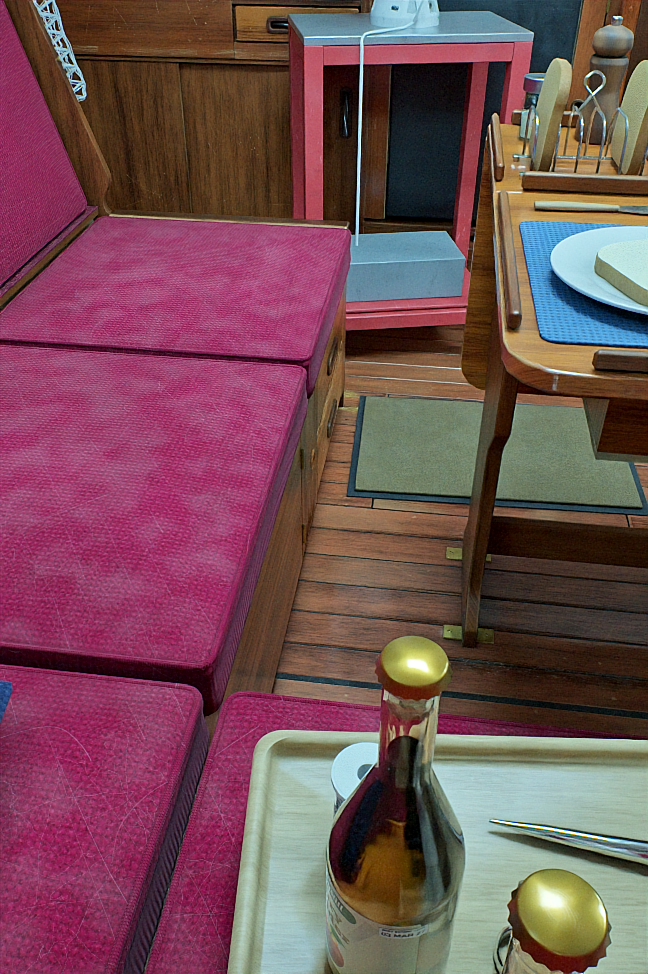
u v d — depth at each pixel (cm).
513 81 176.5
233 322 131.6
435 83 209.5
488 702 127.9
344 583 149.0
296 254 154.4
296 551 136.9
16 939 56.3
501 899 51.6
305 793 57.5
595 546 135.7
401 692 33.2
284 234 163.1
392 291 207.9
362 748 52.2
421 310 207.4
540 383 60.7
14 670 76.3
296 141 204.6
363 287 206.2
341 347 181.2
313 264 151.8
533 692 129.5
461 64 206.2
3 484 95.9
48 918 57.6
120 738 69.5
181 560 87.0
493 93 209.0
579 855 54.0
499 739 59.5
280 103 220.3
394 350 220.3
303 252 155.6
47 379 116.3
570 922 25.5
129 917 58.4
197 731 73.5
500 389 106.8
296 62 194.2
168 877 66.3
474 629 134.3
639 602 145.4
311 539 158.5
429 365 213.6
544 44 201.2
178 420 107.4
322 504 167.5
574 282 67.1
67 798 64.7
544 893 26.2
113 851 61.9
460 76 207.8
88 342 128.2
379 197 228.7
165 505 93.6
